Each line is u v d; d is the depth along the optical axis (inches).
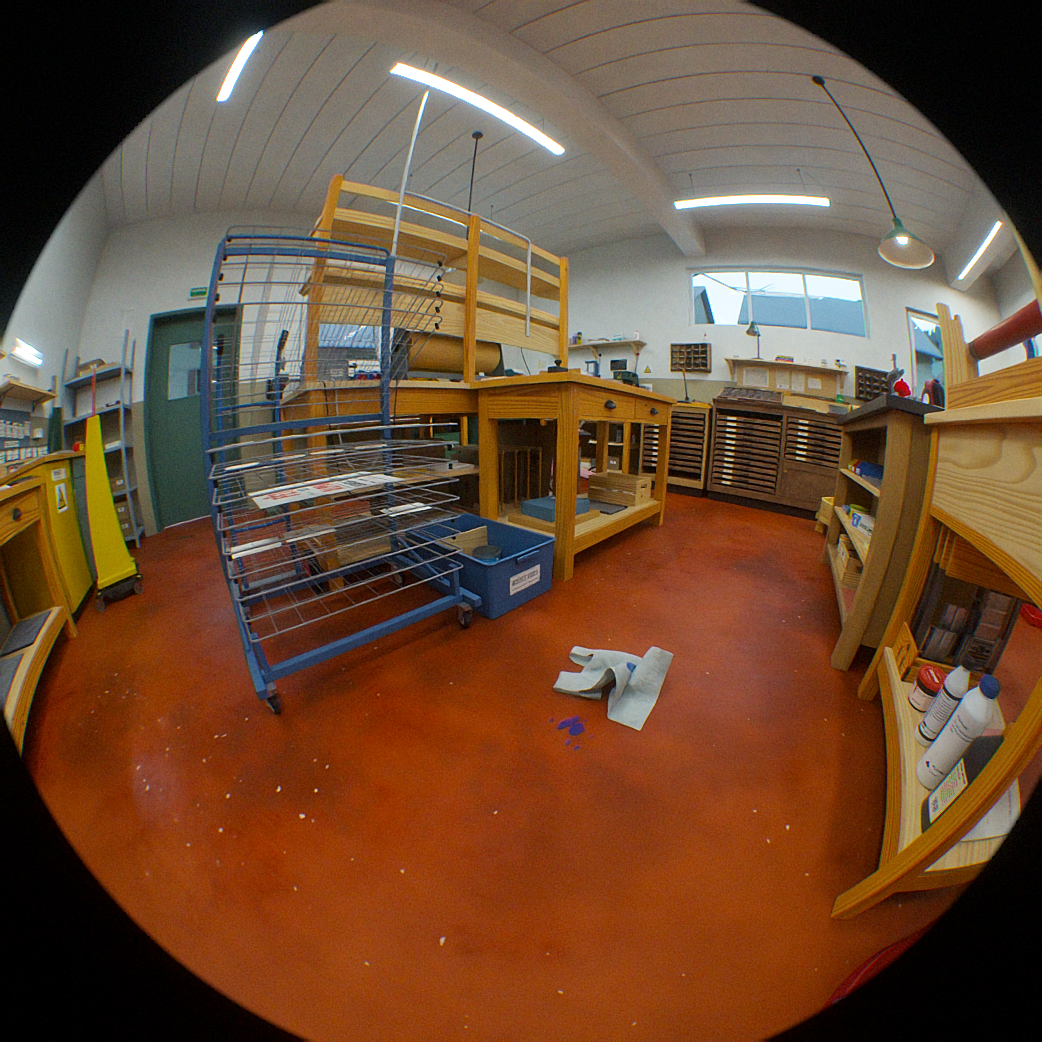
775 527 95.71
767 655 38.85
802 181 54.07
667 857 16.48
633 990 5.95
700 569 66.96
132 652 26.40
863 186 36.97
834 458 93.60
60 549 20.55
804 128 27.77
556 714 32.58
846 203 52.00
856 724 23.50
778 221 86.69
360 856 15.49
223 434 33.69
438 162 76.23
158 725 18.46
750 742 26.02
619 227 127.76
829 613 46.36
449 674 38.10
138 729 16.06
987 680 6.36
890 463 25.54
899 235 19.65
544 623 49.43
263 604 48.28
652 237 131.34
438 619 49.54
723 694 33.34
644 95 39.32
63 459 22.45
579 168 83.26
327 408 46.47
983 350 7.76
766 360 112.39
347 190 35.86
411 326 55.72
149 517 75.62
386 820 19.28
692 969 6.56
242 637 30.14
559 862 17.10
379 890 13.08
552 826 20.27
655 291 140.92
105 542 33.76
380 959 7.40
